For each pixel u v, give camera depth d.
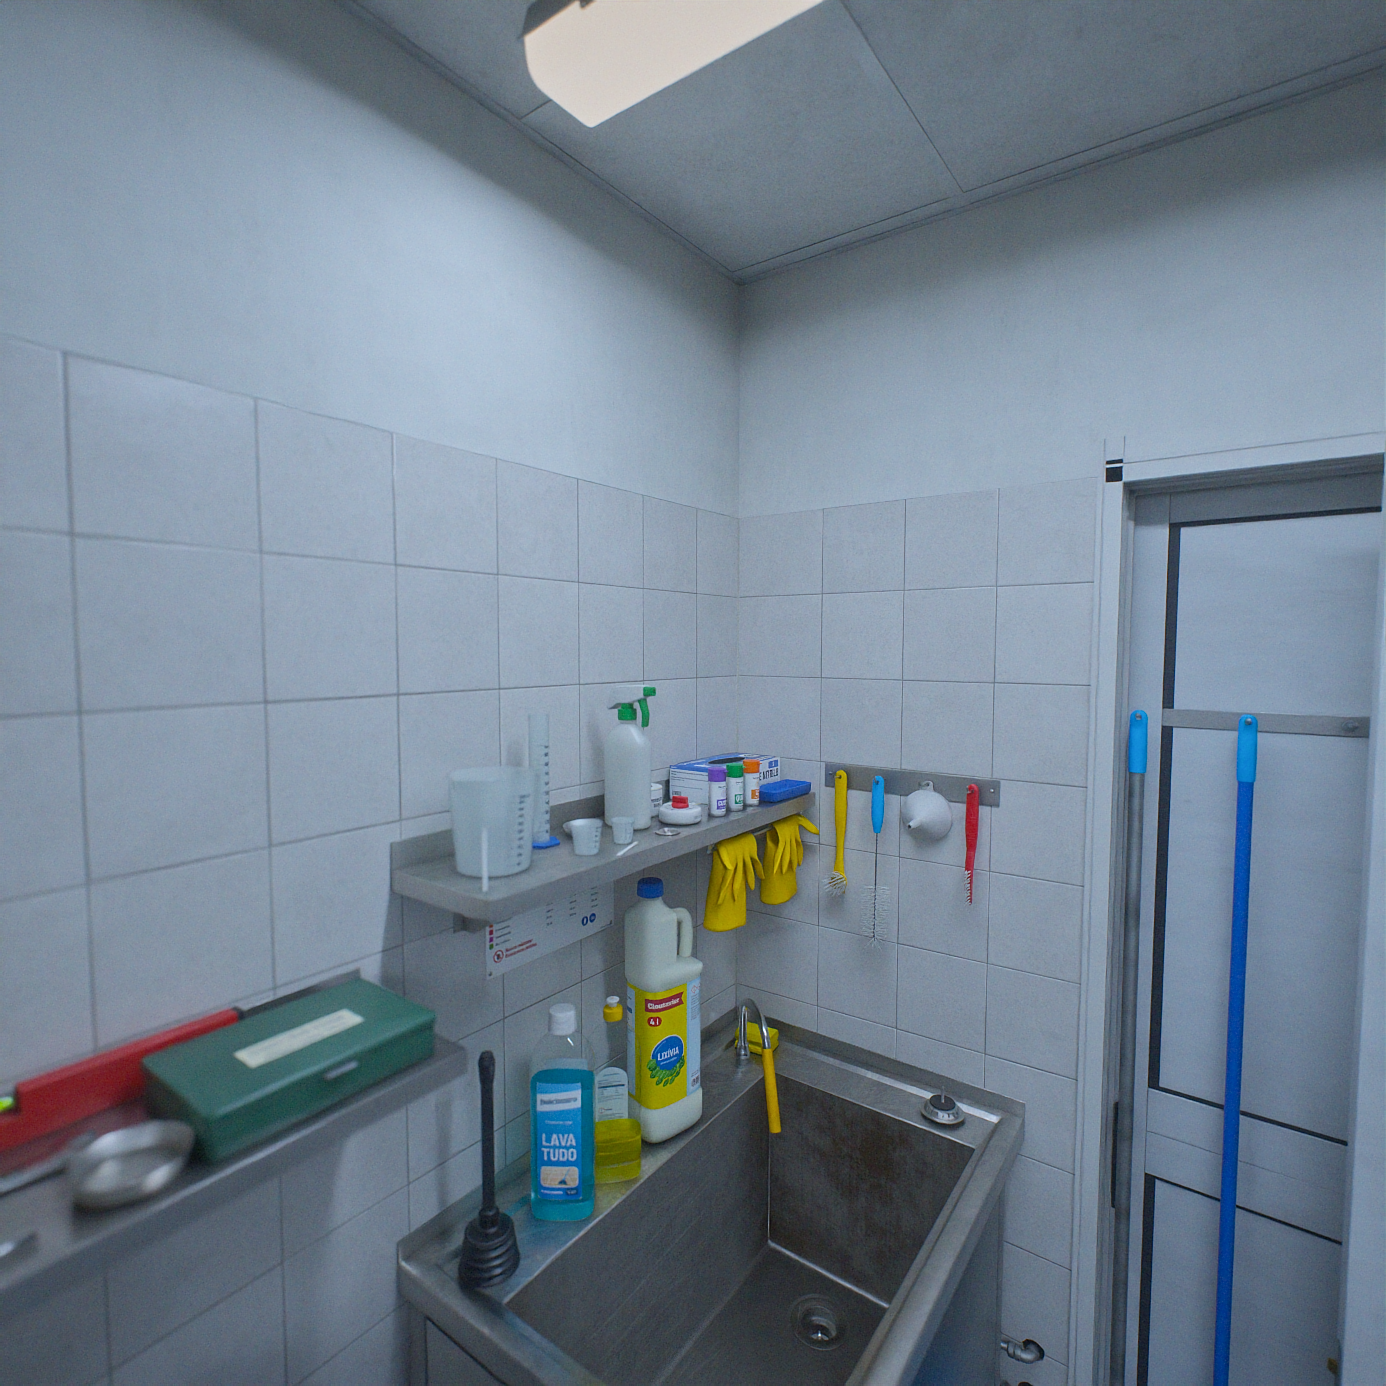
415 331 1.067
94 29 0.766
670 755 1.575
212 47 0.851
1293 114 1.139
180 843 0.854
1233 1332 1.349
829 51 1.042
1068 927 1.375
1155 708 1.369
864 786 1.593
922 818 1.465
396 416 1.048
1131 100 1.135
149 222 0.809
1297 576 1.248
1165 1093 1.390
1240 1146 1.325
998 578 1.418
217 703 0.880
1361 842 1.217
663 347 1.508
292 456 0.938
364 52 0.993
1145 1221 1.421
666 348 1.516
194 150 0.841
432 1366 1.071
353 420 0.999
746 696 1.758
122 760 0.808
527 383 1.233
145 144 0.804
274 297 0.914
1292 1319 1.298
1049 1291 1.424
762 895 1.581
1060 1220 1.407
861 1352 1.381
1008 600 1.410
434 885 1.006
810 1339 1.408
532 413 1.244
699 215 1.440
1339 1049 1.245
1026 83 1.100
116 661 0.800
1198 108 1.151
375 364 1.021
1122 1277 1.341
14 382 0.727
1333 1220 1.255
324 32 0.950
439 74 1.080
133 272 0.800
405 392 1.058
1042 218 1.346
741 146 1.240
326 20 0.952
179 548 0.843
